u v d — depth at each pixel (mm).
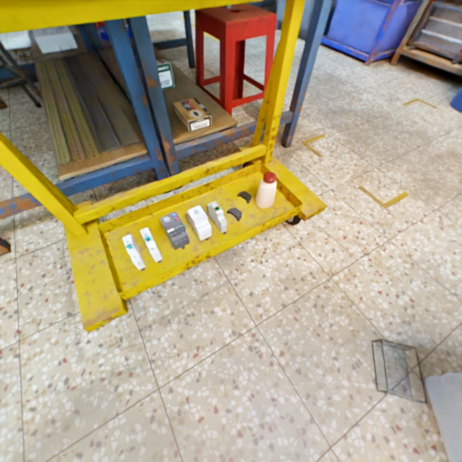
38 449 483
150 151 744
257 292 687
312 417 518
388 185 964
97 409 523
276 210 676
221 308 658
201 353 591
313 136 1170
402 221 852
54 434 497
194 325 631
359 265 743
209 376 562
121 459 475
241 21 811
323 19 713
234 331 623
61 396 536
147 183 956
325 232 819
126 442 491
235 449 486
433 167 1036
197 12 891
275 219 612
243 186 733
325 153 1088
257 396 540
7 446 485
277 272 726
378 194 933
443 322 642
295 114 966
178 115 886
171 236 549
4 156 395
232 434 500
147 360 580
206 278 712
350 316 649
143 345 600
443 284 708
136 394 539
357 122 1253
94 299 515
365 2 1573
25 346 596
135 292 511
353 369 574
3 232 805
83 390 543
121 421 511
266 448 487
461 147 1127
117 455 479
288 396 540
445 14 1463
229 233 626
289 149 1104
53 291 682
